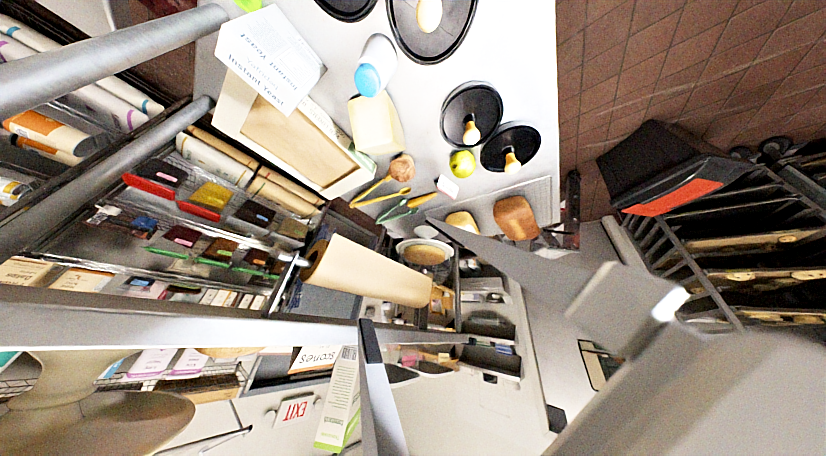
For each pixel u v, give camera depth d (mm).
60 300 150
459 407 1951
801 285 1027
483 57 287
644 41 809
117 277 1158
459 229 88
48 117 858
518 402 1693
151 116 1201
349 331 302
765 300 1200
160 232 1331
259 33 234
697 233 1325
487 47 277
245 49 219
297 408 1700
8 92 140
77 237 1085
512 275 60
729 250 1117
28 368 913
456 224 620
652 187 999
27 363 914
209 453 1285
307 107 363
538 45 268
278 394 1651
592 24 784
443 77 317
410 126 404
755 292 1149
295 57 273
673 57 842
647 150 1060
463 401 1954
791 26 727
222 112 373
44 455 146
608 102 1028
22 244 225
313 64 300
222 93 338
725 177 864
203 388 1079
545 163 448
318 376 1988
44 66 153
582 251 1960
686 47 810
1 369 702
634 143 1133
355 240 2878
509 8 241
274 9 260
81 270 855
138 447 167
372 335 117
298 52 279
